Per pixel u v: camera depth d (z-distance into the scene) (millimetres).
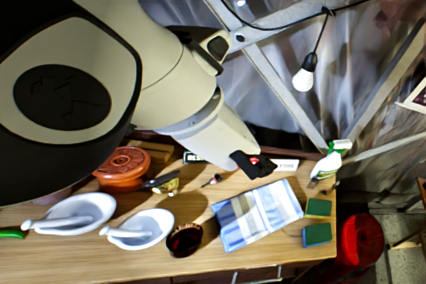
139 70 135
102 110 113
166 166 680
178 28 233
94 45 114
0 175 84
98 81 113
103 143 112
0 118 82
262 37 581
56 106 96
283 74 1090
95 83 111
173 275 551
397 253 1755
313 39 988
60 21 102
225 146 252
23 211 489
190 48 203
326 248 759
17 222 475
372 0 915
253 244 662
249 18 872
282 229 728
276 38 952
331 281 1231
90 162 111
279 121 1322
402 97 1382
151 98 173
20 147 86
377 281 1536
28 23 91
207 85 213
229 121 251
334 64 1106
